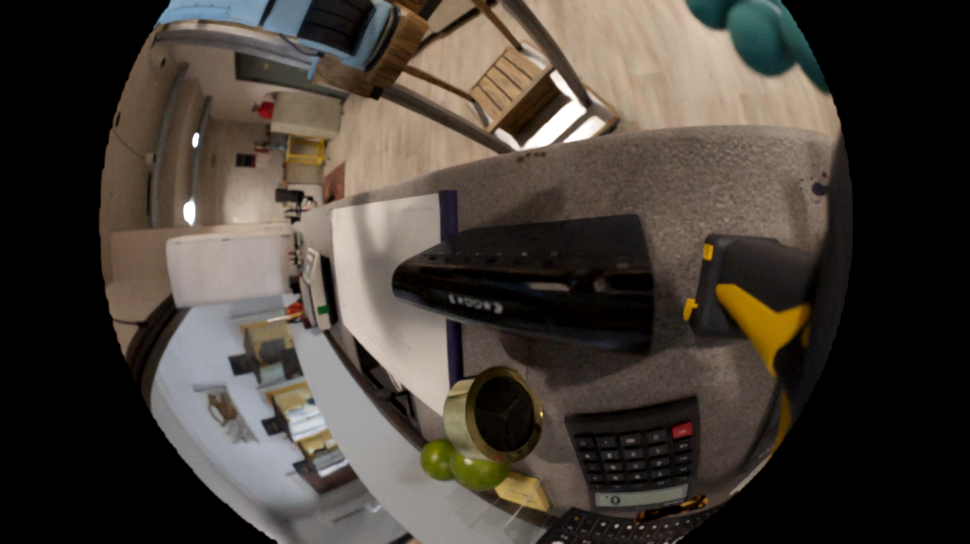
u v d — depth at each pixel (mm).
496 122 845
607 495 87
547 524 117
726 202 83
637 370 116
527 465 171
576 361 147
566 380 152
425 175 259
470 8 1300
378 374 504
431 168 1781
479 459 113
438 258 140
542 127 983
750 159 68
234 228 1332
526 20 460
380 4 270
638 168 119
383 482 208
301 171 3897
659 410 93
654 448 81
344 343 583
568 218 153
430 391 269
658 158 110
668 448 75
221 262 787
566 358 153
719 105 552
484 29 1363
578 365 146
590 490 102
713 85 548
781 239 54
